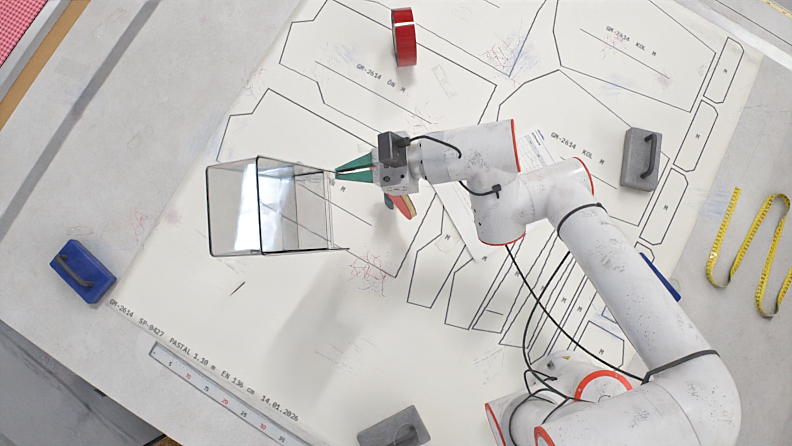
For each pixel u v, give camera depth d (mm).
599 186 1159
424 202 1153
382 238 1140
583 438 494
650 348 580
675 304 598
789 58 1214
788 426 1072
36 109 1189
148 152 1171
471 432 1075
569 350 1097
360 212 1149
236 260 1132
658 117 1186
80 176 1162
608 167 1167
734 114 1189
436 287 1123
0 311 1112
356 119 1183
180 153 1171
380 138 710
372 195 1155
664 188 1159
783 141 1179
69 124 1182
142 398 1084
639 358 1099
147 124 1182
